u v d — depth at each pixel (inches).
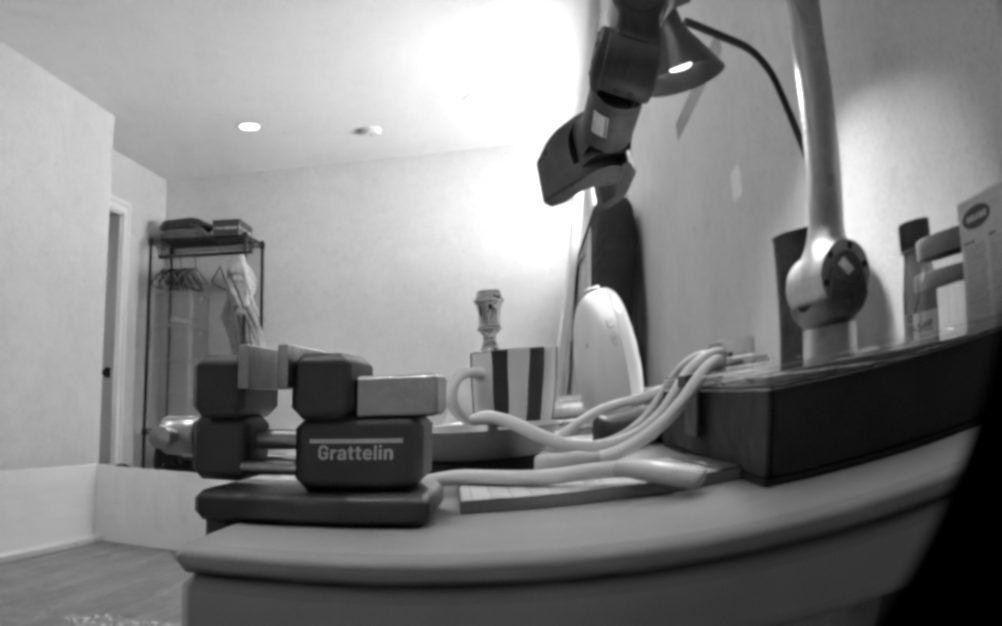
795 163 36.32
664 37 32.38
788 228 38.12
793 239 26.94
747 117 46.07
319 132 194.46
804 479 8.21
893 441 7.41
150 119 189.39
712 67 32.38
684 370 14.77
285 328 211.34
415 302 197.72
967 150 15.56
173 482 140.52
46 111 161.45
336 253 211.22
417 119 182.92
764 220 43.36
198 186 235.58
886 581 5.21
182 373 220.49
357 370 12.51
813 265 20.67
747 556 6.73
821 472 8.06
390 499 11.02
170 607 94.92
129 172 219.78
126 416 203.15
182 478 140.02
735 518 7.25
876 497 5.82
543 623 7.63
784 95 32.29
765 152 42.39
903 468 6.30
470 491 12.76
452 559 8.52
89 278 170.00
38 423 146.09
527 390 23.28
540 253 186.29
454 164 203.43
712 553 6.86
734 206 51.37
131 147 210.66
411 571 8.58
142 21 140.23
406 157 210.06
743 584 6.48
